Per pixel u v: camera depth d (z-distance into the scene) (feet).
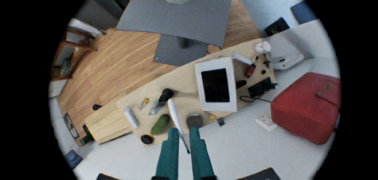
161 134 1.591
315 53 1.692
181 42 3.262
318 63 1.409
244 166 0.706
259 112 1.370
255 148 0.837
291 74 1.886
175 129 0.371
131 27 1.170
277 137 0.790
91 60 3.607
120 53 3.801
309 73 0.738
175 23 1.236
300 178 0.277
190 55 4.115
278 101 0.738
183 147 1.401
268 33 4.097
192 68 1.455
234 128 1.334
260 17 4.020
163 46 3.939
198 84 1.384
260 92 1.518
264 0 3.772
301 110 0.495
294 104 0.578
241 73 1.532
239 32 4.126
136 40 3.785
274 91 1.674
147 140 1.546
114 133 2.976
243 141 1.020
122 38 3.669
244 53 1.479
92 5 1.164
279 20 3.222
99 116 2.762
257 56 1.407
